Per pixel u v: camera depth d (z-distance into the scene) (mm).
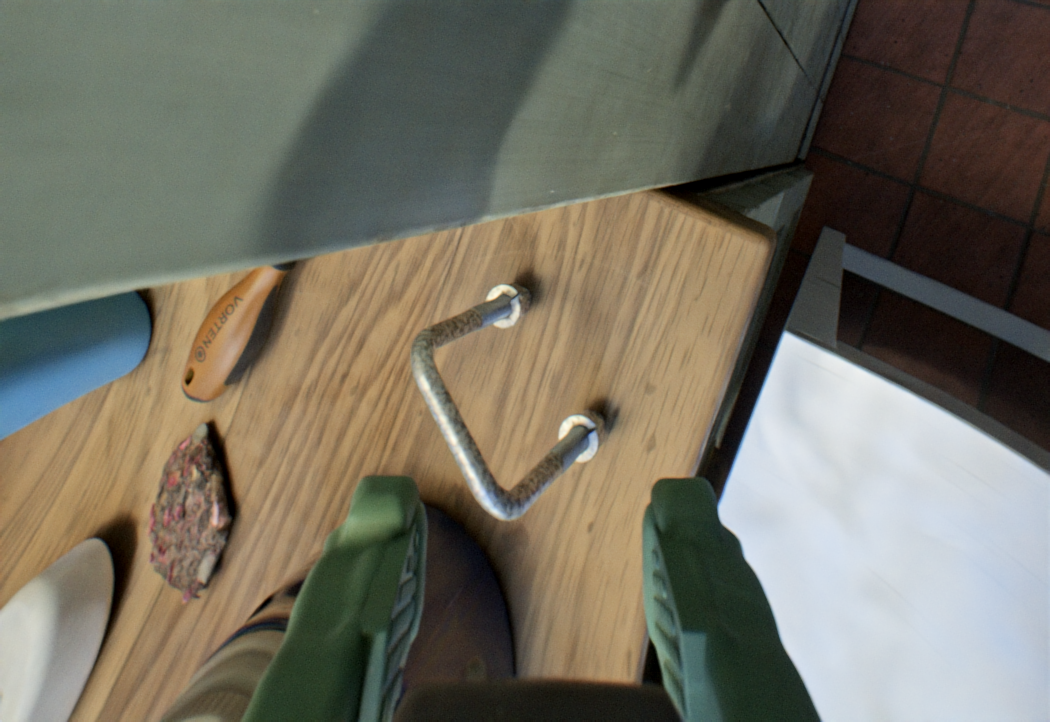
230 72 74
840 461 420
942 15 1081
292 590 275
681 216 310
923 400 410
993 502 393
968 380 980
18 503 431
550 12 137
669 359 301
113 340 391
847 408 424
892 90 1090
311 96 85
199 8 68
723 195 403
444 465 331
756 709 127
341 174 95
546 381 320
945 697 395
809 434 429
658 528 163
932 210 1037
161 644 374
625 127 204
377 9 91
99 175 64
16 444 442
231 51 73
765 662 133
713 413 295
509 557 311
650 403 301
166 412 404
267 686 130
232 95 75
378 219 106
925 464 405
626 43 183
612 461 302
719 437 949
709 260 302
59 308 379
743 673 131
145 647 377
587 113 172
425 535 167
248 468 374
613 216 322
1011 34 1039
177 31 67
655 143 240
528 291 331
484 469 228
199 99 71
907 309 1024
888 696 402
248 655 251
